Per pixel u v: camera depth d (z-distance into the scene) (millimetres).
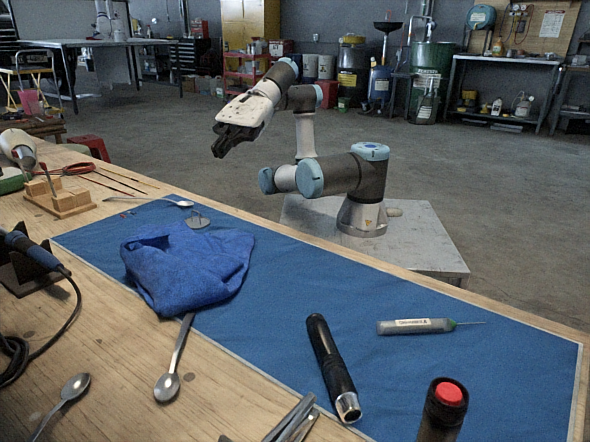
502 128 5088
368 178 896
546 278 2087
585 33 4636
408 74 5249
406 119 5527
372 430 350
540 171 3660
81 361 416
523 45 5132
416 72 5428
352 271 576
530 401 379
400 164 3770
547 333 465
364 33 6349
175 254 542
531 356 432
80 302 478
